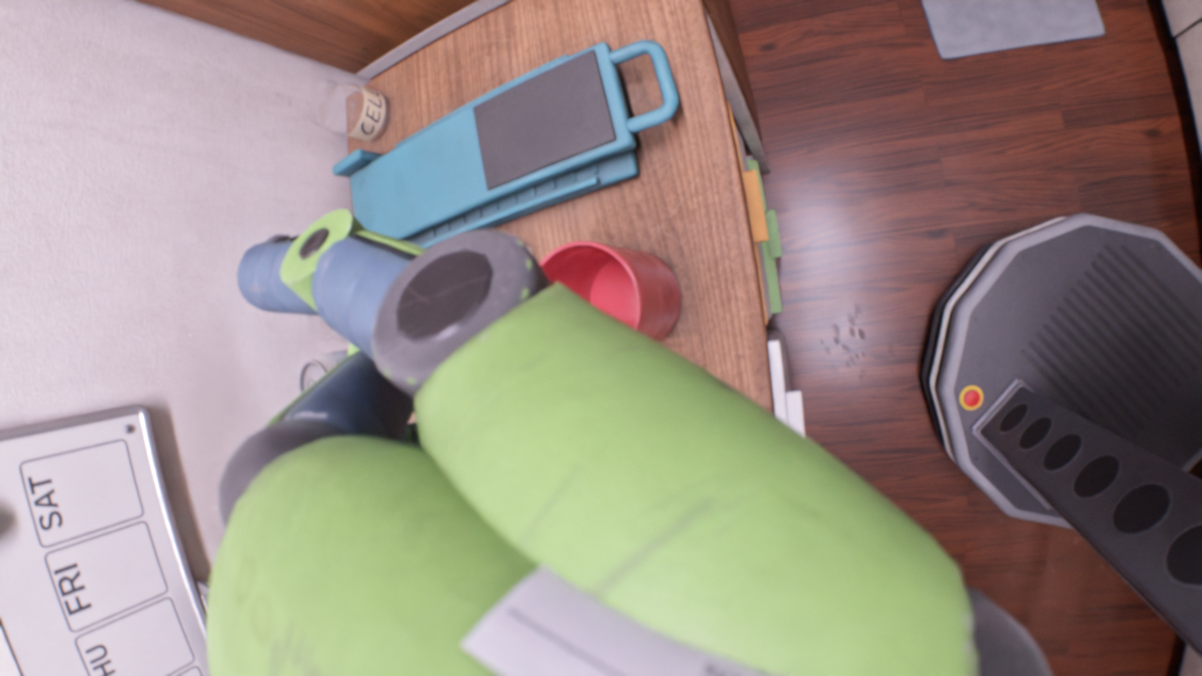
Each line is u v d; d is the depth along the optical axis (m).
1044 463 0.520
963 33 0.874
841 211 1.073
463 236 0.055
